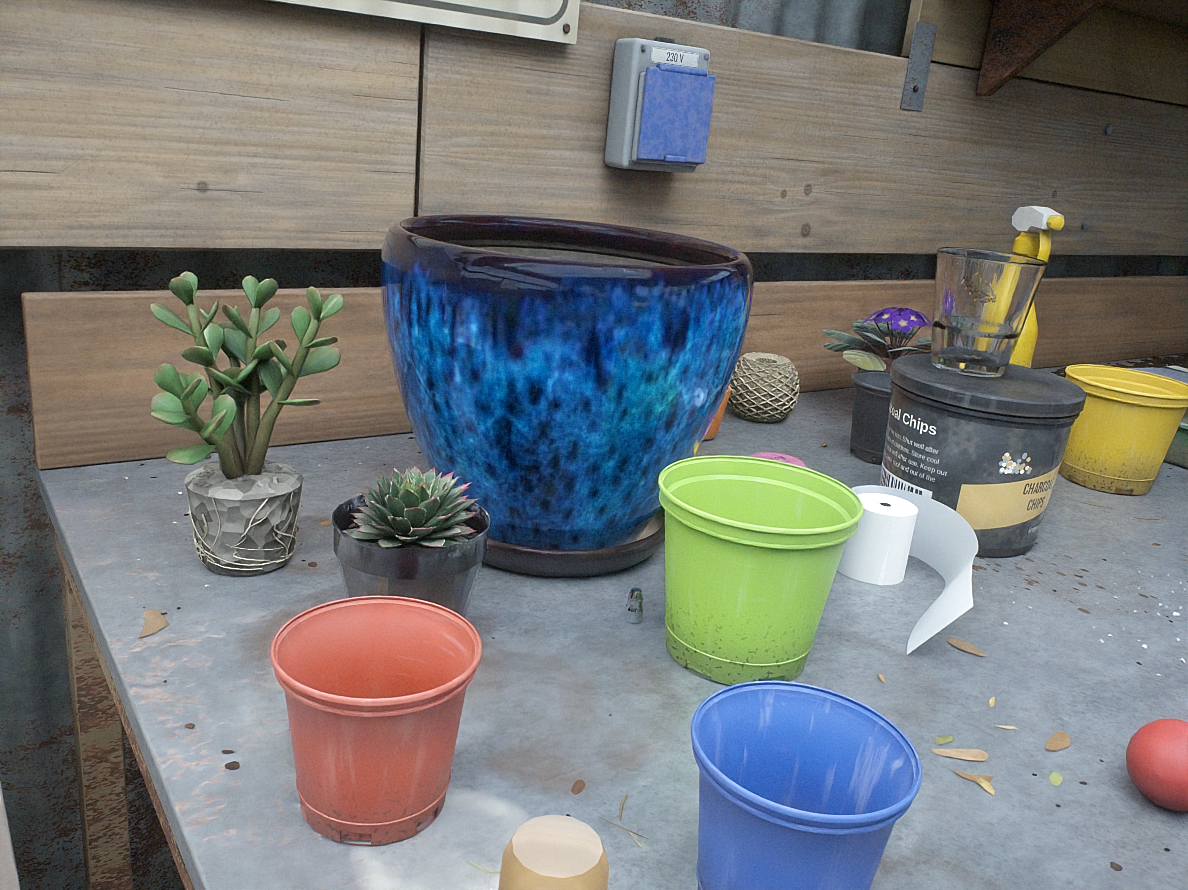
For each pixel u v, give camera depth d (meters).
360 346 0.912
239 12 0.796
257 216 0.852
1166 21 1.477
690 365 0.627
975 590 0.744
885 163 1.262
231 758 0.479
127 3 0.751
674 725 0.540
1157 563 0.830
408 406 0.680
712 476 0.642
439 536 0.560
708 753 0.417
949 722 0.569
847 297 1.258
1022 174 1.426
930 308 1.358
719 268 0.627
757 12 1.213
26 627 0.950
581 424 0.618
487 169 0.958
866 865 0.376
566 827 0.307
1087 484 1.004
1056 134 1.441
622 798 0.478
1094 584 0.776
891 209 1.295
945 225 1.365
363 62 0.862
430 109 0.908
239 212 0.843
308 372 0.638
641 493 0.676
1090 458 0.995
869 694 0.590
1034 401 0.754
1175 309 1.740
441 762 0.435
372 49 0.863
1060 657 0.656
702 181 1.108
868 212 1.272
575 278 0.581
